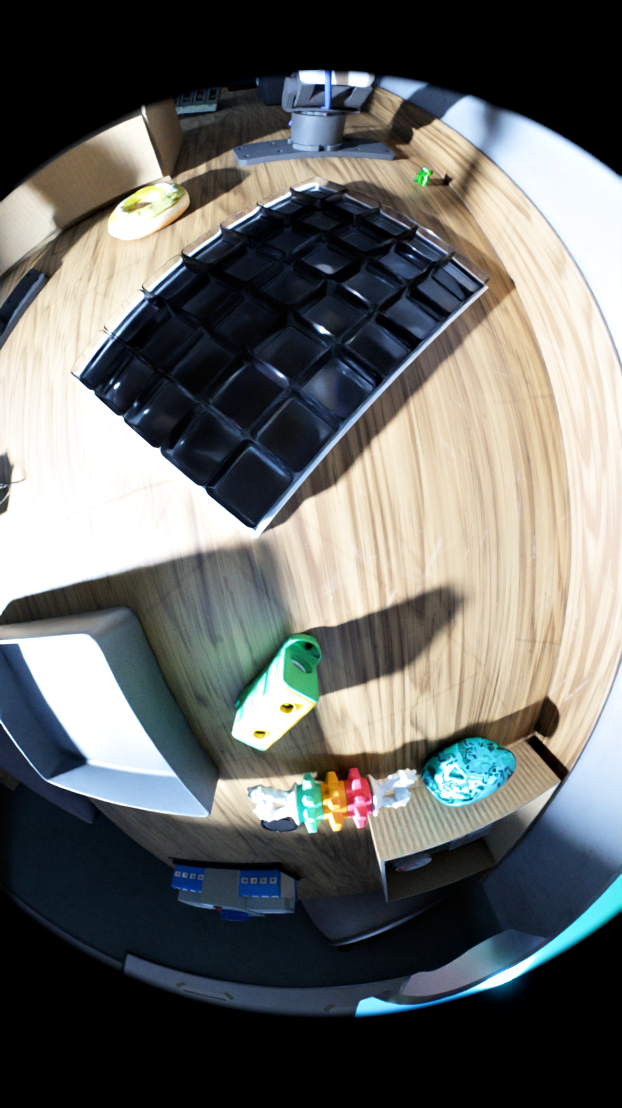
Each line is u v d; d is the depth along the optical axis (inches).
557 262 3.86
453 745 8.68
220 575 7.24
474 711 8.89
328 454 6.98
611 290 2.83
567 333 5.30
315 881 11.69
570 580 8.27
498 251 5.82
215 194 4.70
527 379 7.00
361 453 7.04
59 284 4.70
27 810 22.58
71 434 6.14
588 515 7.02
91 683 7.34
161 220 4.37
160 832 9.40
